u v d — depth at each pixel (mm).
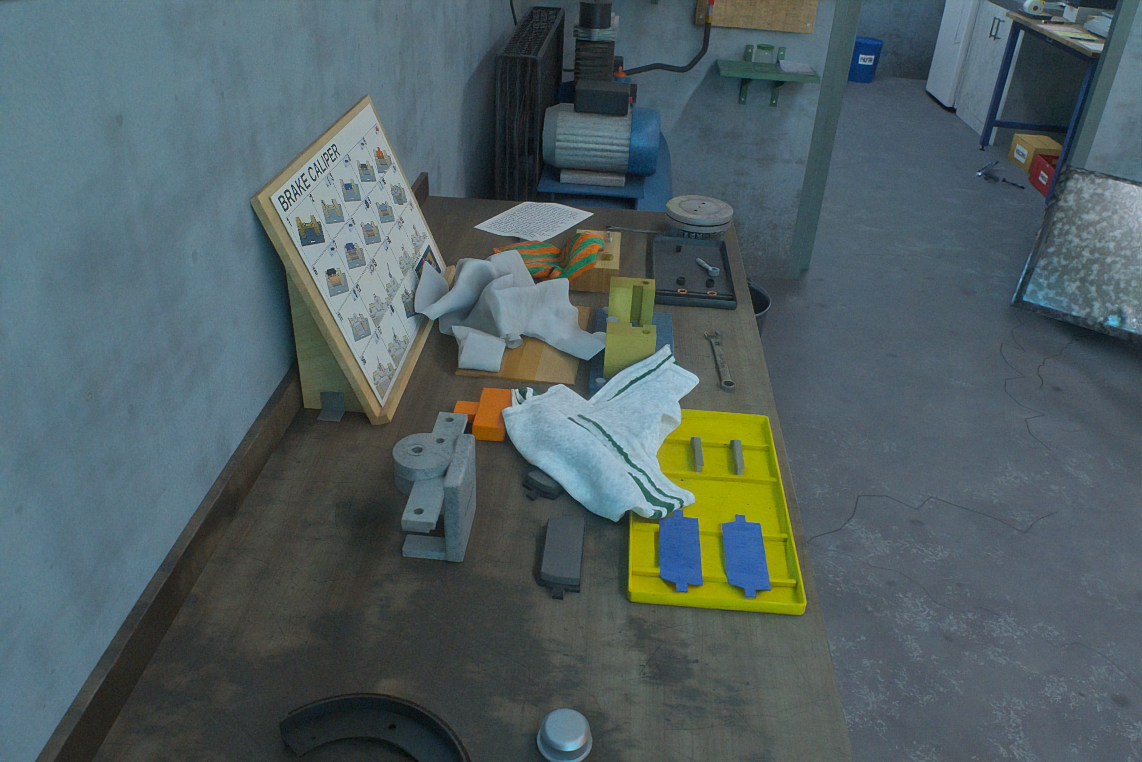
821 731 758
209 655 793
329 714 725
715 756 732
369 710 731
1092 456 2699
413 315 1301
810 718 769
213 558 899
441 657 808
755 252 3654
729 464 1078
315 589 871
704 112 3362
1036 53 5345
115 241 703
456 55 2063
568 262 1510
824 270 3801
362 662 797
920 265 3908
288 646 808
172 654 791
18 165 575
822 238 4115
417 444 901
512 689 781
